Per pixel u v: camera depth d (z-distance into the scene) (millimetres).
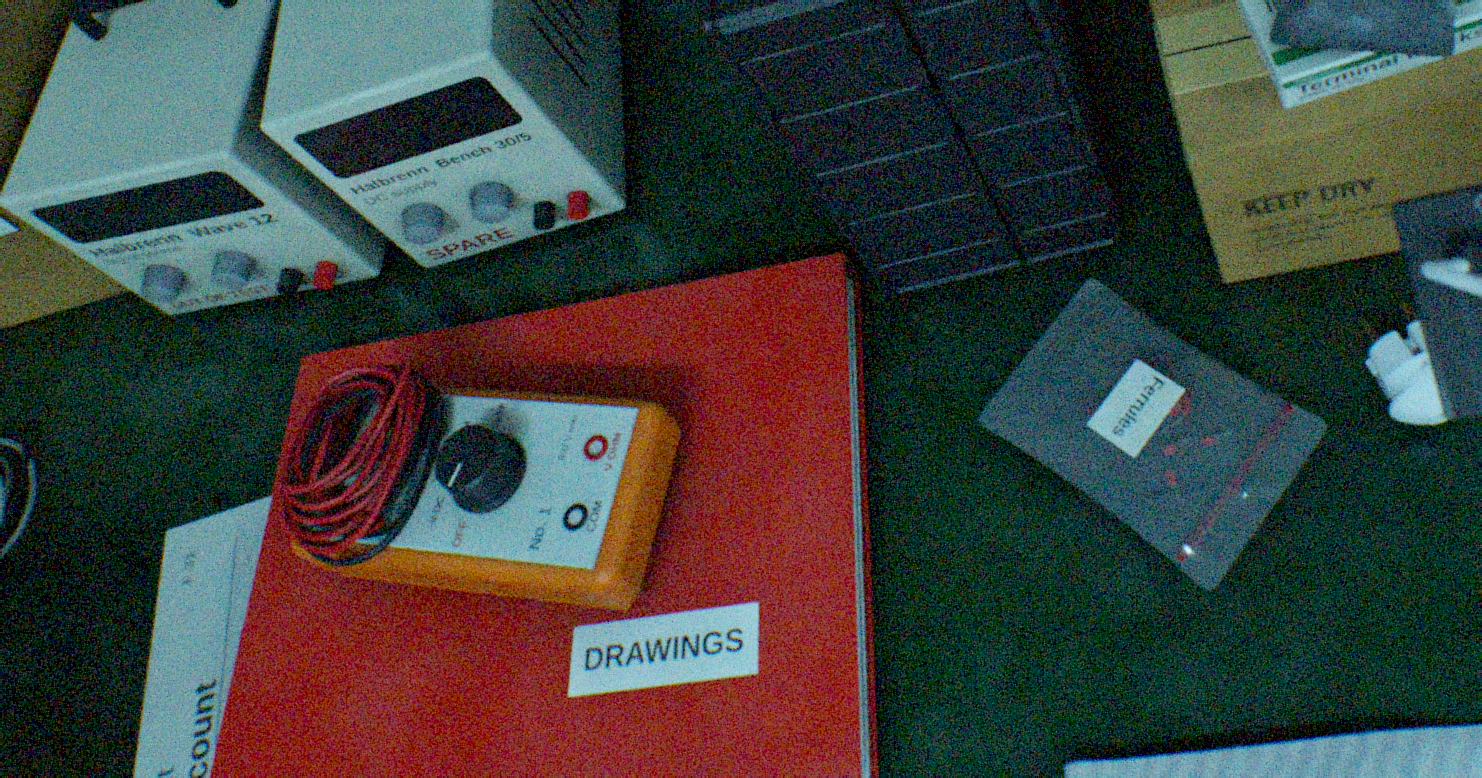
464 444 678
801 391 713
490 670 679
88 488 857
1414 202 447
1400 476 625
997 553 662
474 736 662
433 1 762
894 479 699
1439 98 595
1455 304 436
